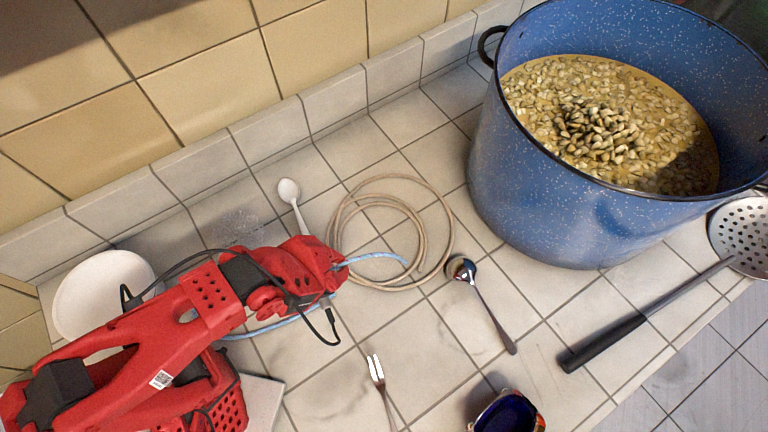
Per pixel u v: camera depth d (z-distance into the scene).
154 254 0.570
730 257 0.548
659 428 1.201
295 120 0.595
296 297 0.322
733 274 0.542
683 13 0.489
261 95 0.559
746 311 1.361
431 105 0.694
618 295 0.531
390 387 0.482
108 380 0.306
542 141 0.513
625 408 1.228
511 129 0.424
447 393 0.478
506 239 0.555
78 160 0.475
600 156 0.500
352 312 0.526
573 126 0.498
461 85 0.715
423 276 0.548
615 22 0.534
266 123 0.565
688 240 0.567
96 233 0.539
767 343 1.311
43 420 0.251
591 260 0.507
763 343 1.311
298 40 0.525
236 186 0.622
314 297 0.362
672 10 0.494
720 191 0.459
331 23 0.535
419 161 0.639
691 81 0.525
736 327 1.336
